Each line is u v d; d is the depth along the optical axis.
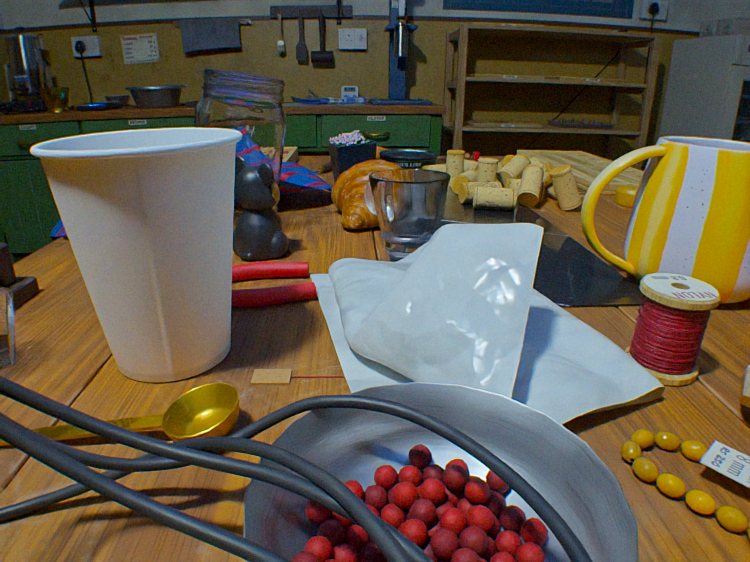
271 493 0.134
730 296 0.293
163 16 2.056
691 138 0.335
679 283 0.226
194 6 2.048
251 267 0.343
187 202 0.195
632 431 0.195
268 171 0.355
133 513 0.156
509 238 0.224
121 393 0.219
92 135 0.233
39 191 1.891
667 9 2.112
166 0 2.032
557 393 0.195
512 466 0.157
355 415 0.165
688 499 0.154
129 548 0.143
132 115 1.792
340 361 0.242
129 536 0.148
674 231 0.296
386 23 2.109
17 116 1.768
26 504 0.150
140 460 0.147
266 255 0.381
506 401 0.162
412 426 0.170
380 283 0.281
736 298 0.295
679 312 0.213
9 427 0.103
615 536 0.117
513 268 0.213
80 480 0.108
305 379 0.232
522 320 0.197
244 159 0.373
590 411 0.204
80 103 2.176
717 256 0.284
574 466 0.141
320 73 2.179
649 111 2.002
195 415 0.200
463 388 0.168
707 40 1.901
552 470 0.147
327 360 0.248
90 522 0.152
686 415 0.203
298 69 2.169
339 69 2.176
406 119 1.852
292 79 2.184
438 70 2.193
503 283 0.209
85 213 0.186
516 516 0.139
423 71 2.192
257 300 0.299
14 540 0.143
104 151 0.171
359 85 2.206
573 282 0.340
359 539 0.135
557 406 0.191
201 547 0.145
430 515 0.136
